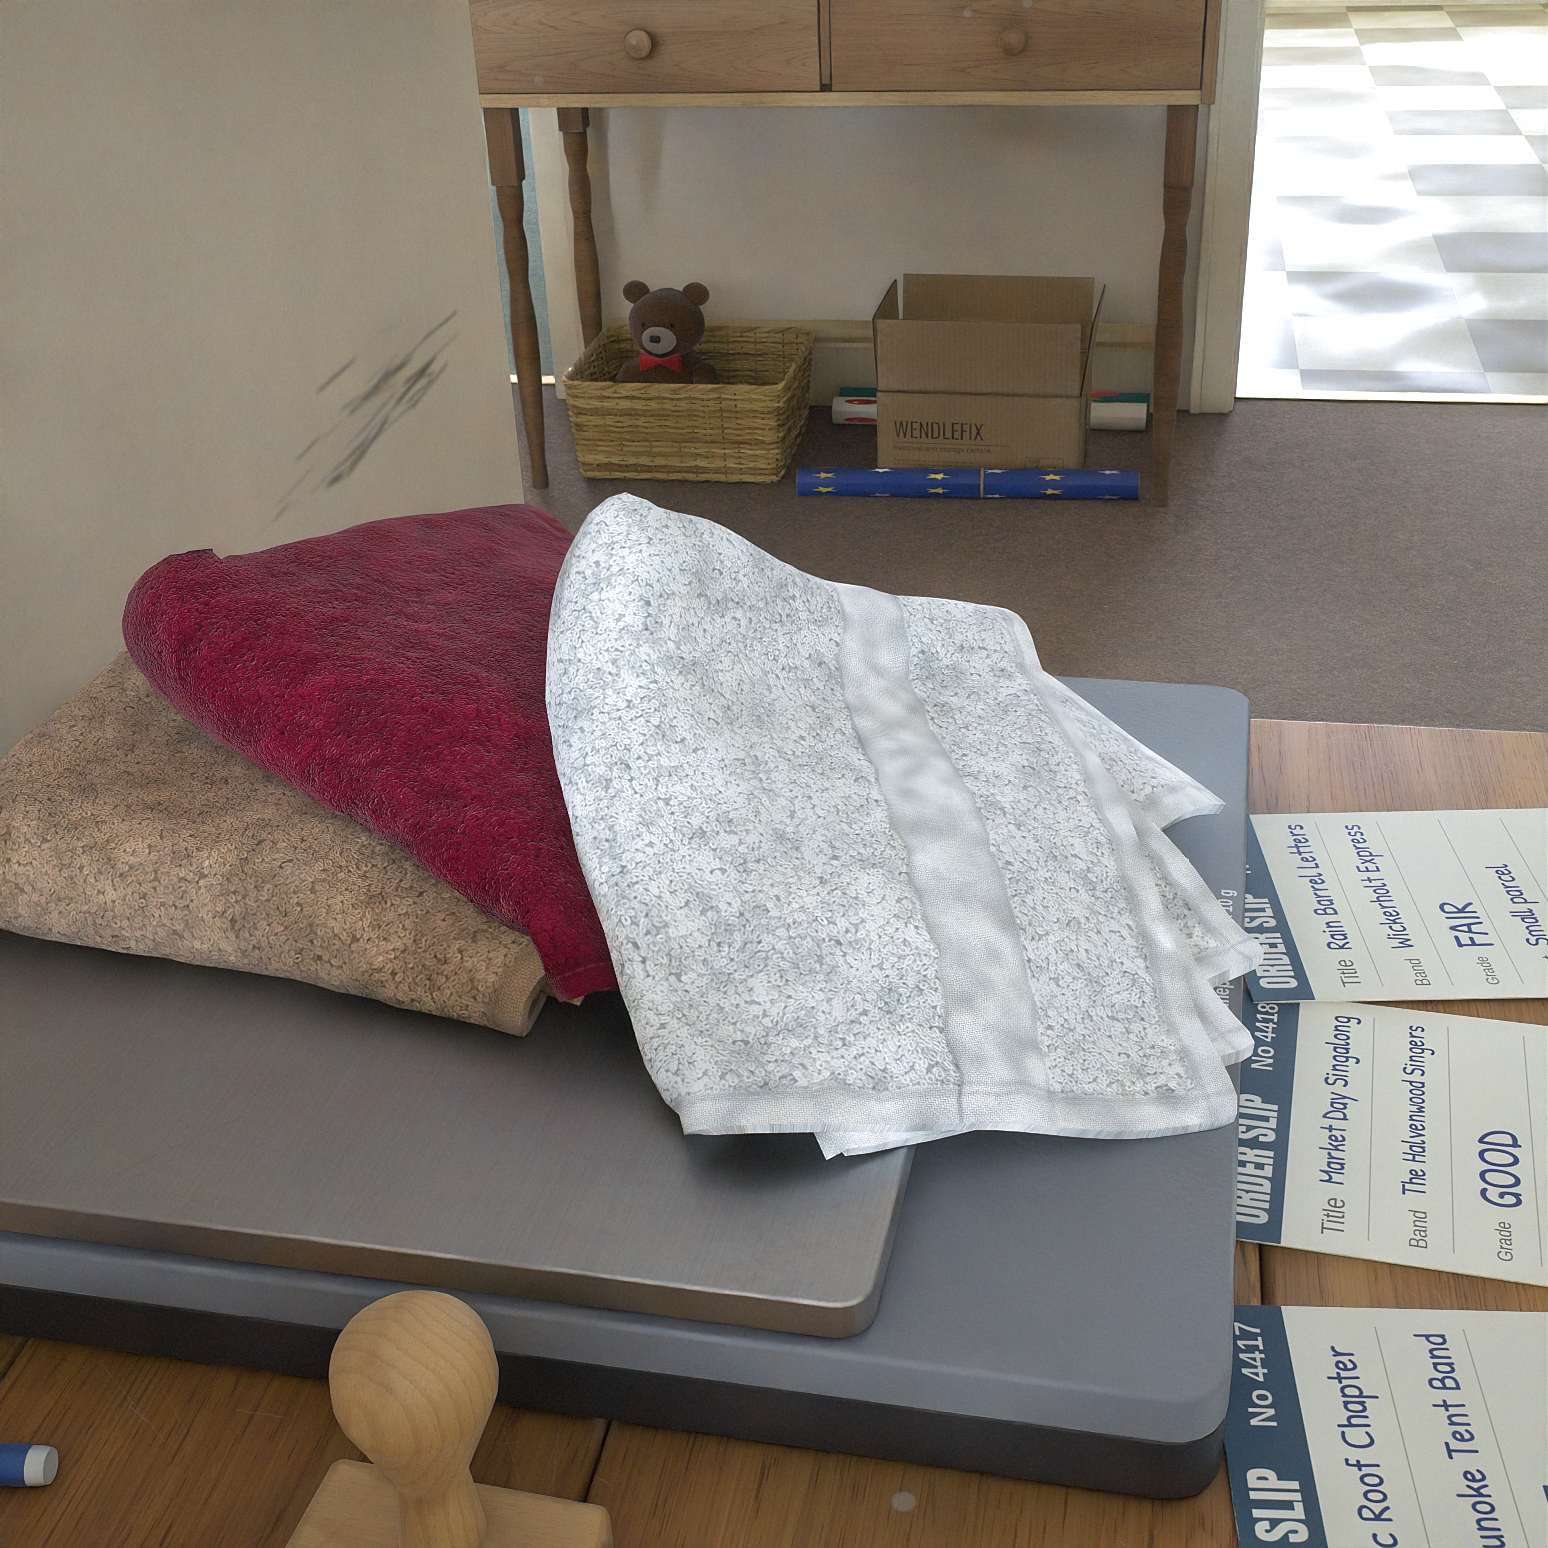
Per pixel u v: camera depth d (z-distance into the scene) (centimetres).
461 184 119.1
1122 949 50.7
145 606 54.6
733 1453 43.7
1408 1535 41.0
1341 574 264.8
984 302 306.1
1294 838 64.6
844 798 51.7
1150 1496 41.8
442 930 49.9
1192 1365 41.0
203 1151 46.3
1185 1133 47.3
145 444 83.4
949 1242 44.4
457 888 49.7
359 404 105.7
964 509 289.7
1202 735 64.2
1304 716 231.0
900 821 51.3
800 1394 42.5
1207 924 53.7
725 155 315.4
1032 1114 45.9
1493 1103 52.8
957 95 261.3
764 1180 44.7
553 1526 40.1
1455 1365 44.9
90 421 79.0
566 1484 43.1
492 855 49.4
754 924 47.8
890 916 48.5
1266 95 532.3
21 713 75.3
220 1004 51.4
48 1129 47.2
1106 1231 44.5
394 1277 43.6
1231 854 57.9
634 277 328.0
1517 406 317.8
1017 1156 46.8
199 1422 45.1
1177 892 54.0
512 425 131.1
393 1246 43.3
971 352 286.8
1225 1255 43.7
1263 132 494.2
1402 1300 46.9
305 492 99.5
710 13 261.5
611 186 321.2
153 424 84.0
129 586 82.8
